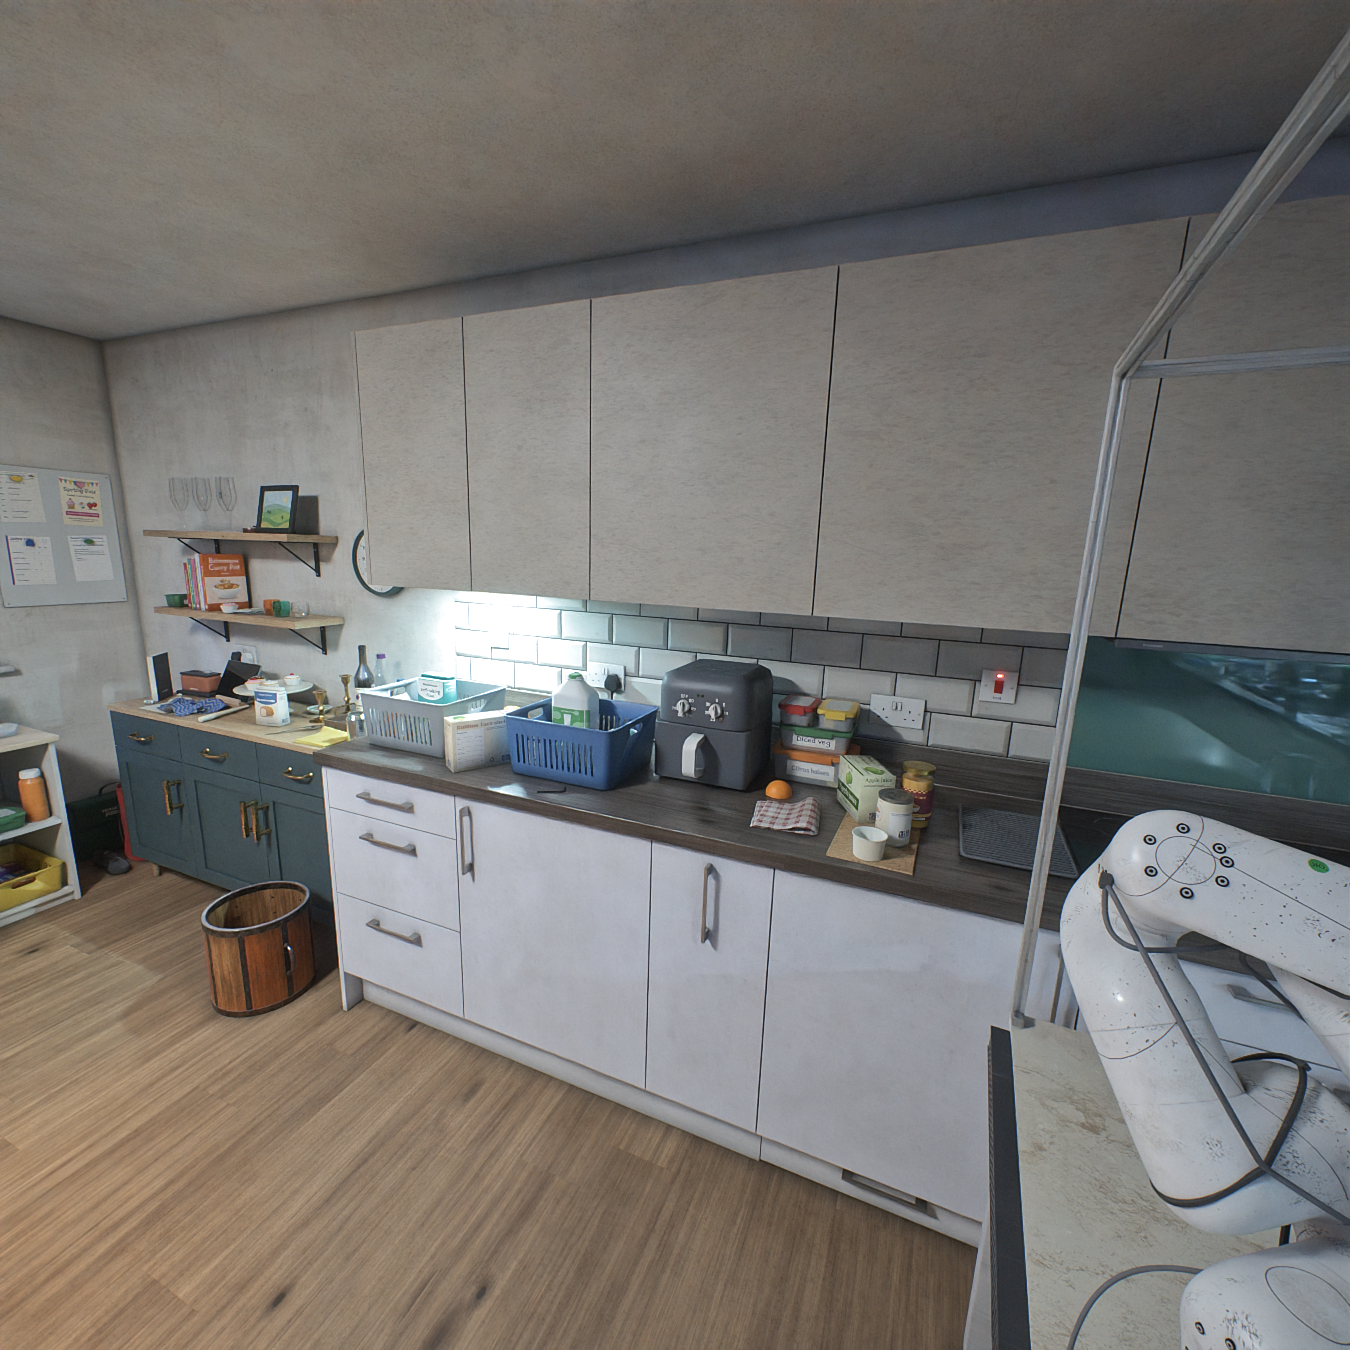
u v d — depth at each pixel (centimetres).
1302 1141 43.7
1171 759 156.5
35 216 176.9
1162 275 112.0
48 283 225.0
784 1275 137.0
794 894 138.1
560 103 124.7
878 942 132.4
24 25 109.7
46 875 257.7
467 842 174.0
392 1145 163.5
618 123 130.0
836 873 131.0
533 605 223.0
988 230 152.6
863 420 135.2
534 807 159.5
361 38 110.1
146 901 267.7
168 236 186.2
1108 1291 69.0
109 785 314.4
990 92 117.9
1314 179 129.6
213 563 264.8
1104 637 134.0
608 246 183.4
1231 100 117.9
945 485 131.3
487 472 175.1
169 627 310.3
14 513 271.2
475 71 116.9
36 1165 155.4
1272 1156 42.6
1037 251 118.3
